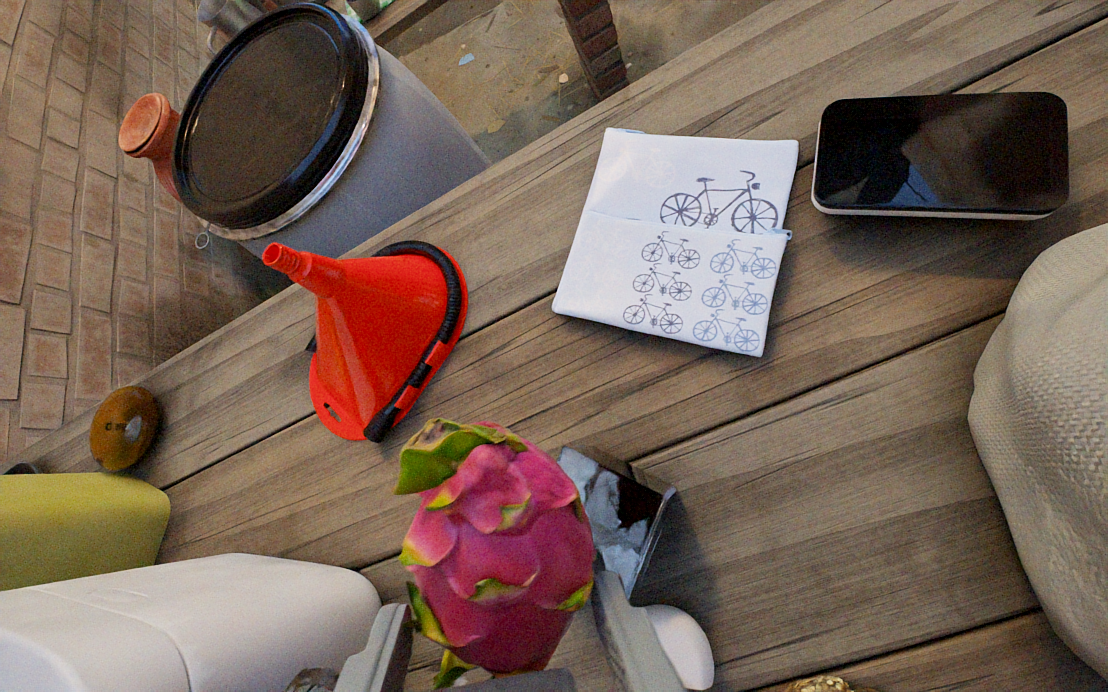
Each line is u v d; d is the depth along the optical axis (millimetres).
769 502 335
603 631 161
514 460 152
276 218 710
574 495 156
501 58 1895
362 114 701
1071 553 209
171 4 1874
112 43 1521
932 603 291
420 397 459
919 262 338
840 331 346
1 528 404
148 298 1284
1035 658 268
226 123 780
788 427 342
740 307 358
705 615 332
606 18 1274
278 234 747
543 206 461
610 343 405
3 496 431
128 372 1157
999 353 278
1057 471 202
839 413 333
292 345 535
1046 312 218
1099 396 176
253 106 763
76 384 1044
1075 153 320
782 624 315
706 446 358
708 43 441
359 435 470
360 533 446
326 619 354
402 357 445
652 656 135
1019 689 267
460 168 901
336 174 698
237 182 729
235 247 1658
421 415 453
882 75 378
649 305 383
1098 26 332
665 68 451
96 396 1071
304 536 467
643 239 401
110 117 1405
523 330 437
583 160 458
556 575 148
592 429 392
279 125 726
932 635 287
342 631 361
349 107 681
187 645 270
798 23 414
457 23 2029
